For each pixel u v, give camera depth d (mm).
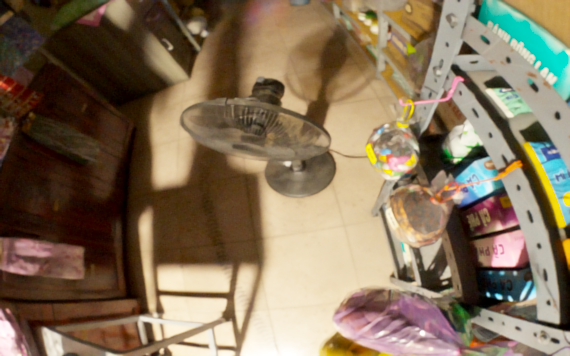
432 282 660
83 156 1162
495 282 326
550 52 107
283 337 1093
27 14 849
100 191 1343
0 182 688
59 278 865
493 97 256
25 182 831
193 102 1870
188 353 1120
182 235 1430
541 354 154
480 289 376
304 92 1683
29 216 820
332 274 1189
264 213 1388
